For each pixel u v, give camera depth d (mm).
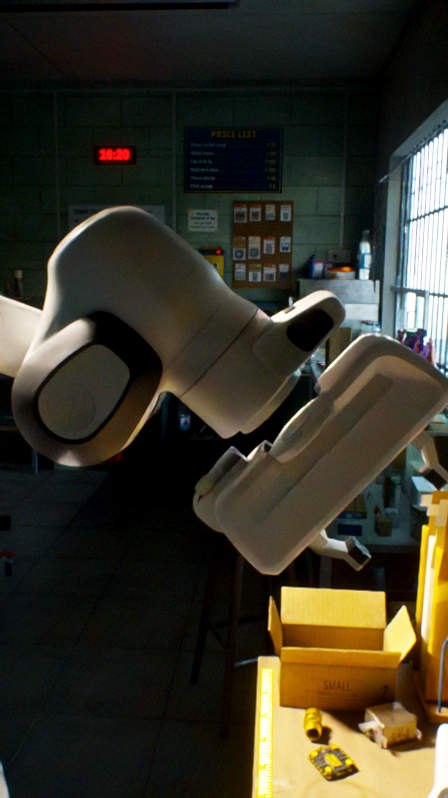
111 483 4644
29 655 2555
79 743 2082
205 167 4885
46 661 2517
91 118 4889
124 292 458
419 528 2337
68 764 1993
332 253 4885
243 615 2872
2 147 4967
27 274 5109
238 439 4389
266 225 4909
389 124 4262
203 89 4794
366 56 4226
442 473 513
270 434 4398
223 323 468
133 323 463
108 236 456
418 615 1015
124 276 456
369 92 4732
